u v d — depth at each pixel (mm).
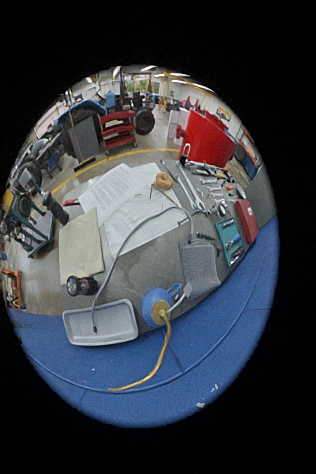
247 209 351
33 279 1027
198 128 747
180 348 156
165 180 393
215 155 857
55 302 981
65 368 104
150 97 1272
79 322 255
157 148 1816
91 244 325
